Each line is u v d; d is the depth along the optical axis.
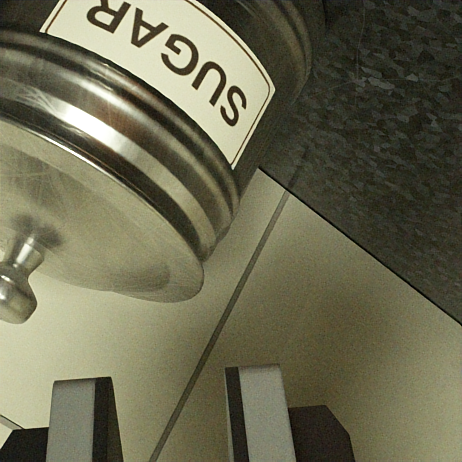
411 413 0.461
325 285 0.447
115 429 0.129
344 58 0.344
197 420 0.408
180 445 0.403
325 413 0.125
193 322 0.413
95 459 0.115
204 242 0.299
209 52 0.285
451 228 0.409
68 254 0.291
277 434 0.117
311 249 0.446
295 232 0.443
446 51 0.317
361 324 0.454
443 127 0.352
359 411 0.447
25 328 0.379
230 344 0.420
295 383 0.433
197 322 0.414
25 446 0.122
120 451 0.134
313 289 0.444
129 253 0.288
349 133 0.382
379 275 0.462
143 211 0.272
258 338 0.427
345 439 0.121
